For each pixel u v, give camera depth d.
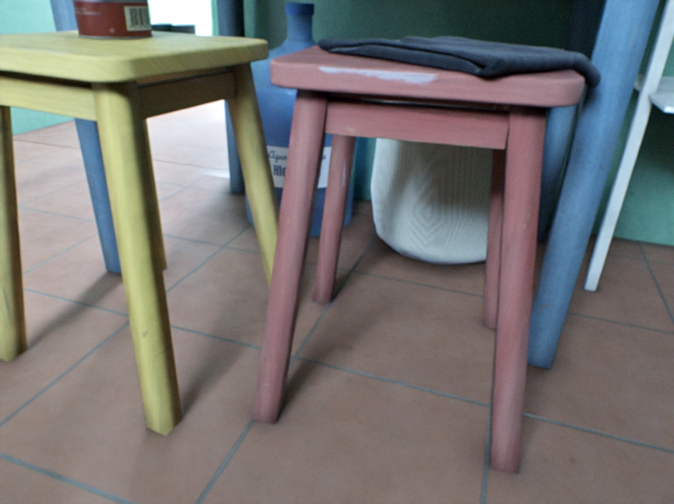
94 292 0.945
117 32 0.640
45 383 0.725
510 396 0.579
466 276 1.045
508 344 0.559
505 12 1.123
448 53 0.460
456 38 0.680
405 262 1.092
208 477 0.593
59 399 0.697
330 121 0.530
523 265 0.526
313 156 0.537
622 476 0.613
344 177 0.793
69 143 1.839
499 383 0.577
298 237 0.572
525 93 0.445
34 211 1.275
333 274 0.900
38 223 1.211
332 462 0.618
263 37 1.325
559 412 0.705
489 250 0.804
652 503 0.581
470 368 0.784
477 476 0.606
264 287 0.980
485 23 1.145
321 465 0.613
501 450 0.605
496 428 0.597
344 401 0.711
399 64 0.498
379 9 1.205
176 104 0.607
